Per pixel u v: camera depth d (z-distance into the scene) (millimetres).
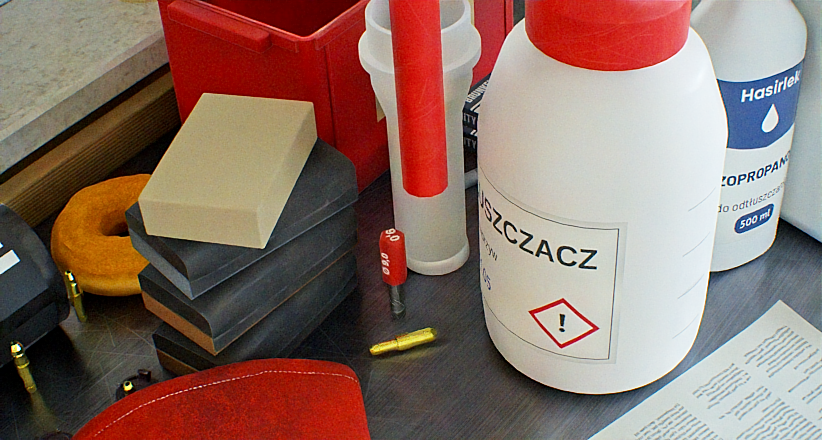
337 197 698
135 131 872
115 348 730
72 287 727
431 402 684
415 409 681
